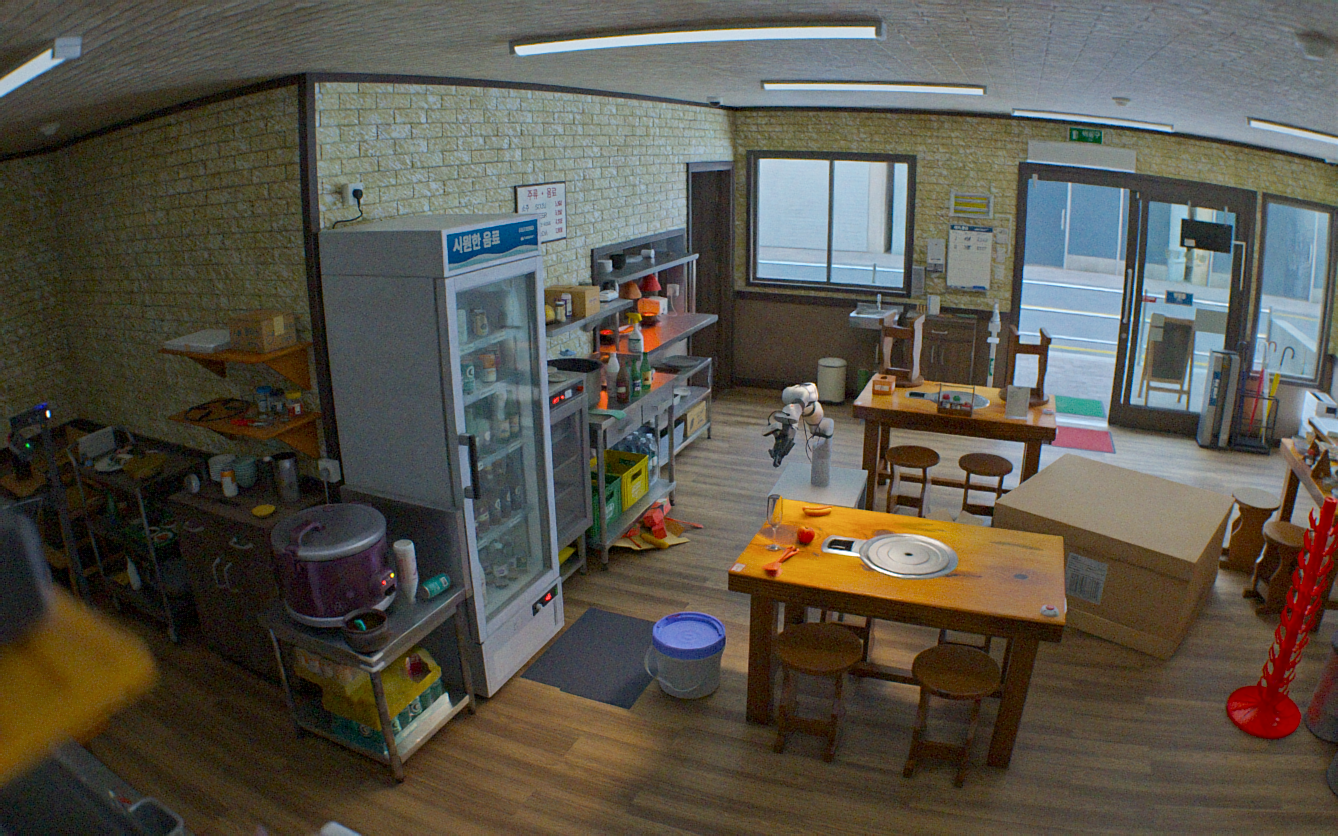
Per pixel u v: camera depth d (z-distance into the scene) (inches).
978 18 77.28
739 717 131.39
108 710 119.67
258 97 117.50
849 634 123.63
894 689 137.18
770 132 284.21
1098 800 105.62
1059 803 106.40
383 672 120.52
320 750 119.08
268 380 132.84
